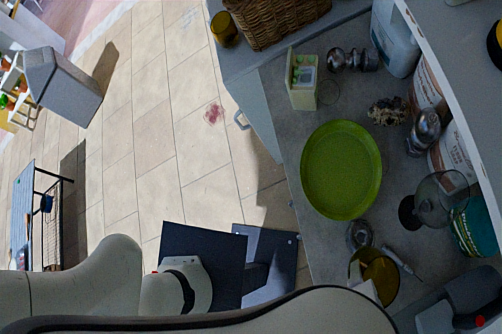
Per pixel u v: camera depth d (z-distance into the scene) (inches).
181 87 78.50
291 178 25.10
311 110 25.69
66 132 100.82
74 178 91.23
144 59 88.85
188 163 71.25
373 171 22.10
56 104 78.61
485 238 13.72
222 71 31.49
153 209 72.58
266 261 57.33
